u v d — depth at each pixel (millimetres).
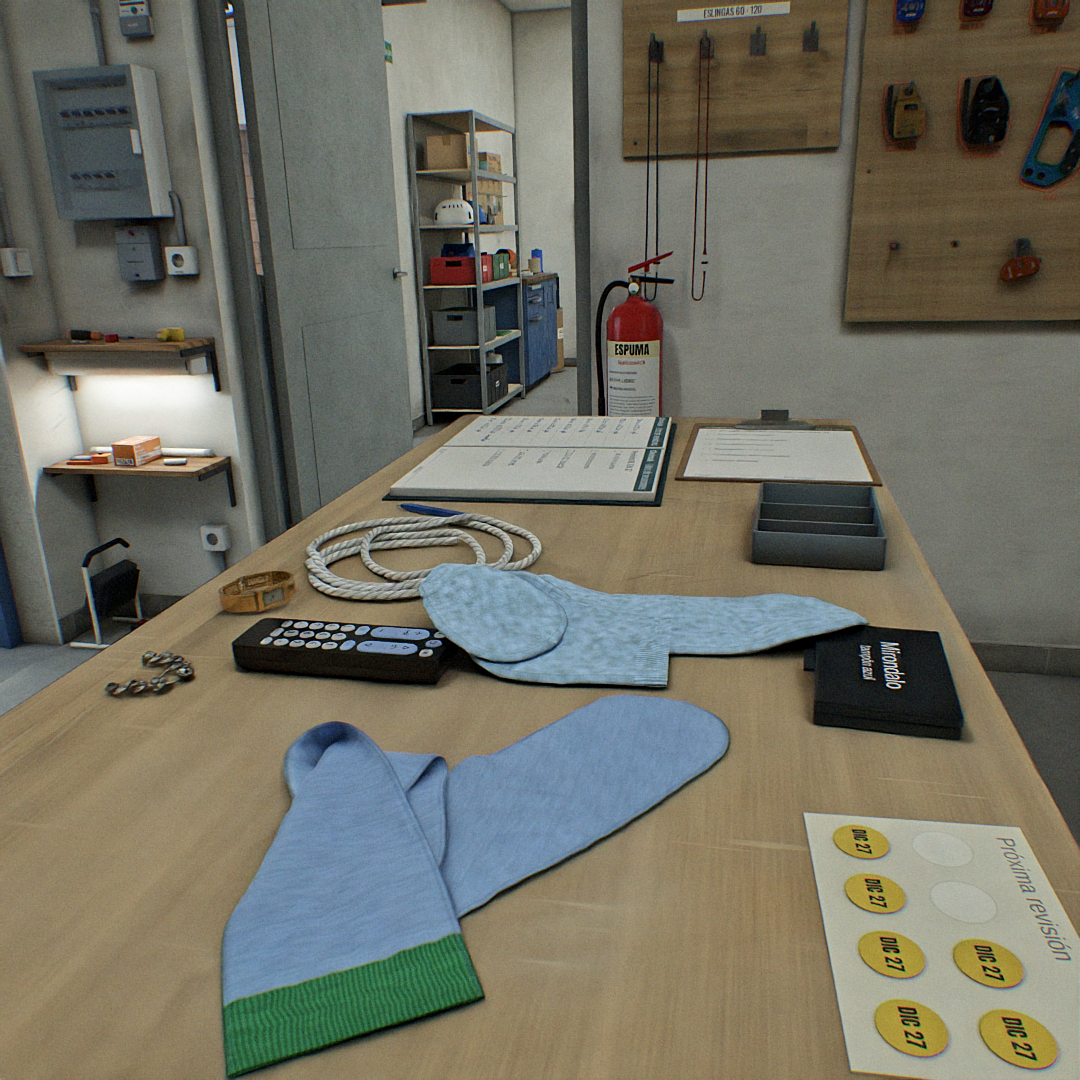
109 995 359
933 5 2068
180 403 2826
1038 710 2330
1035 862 417
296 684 608
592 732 531
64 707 587
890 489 2453
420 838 427
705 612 681
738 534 881
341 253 3224
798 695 574
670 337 2453
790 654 630
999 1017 335
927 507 2447
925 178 2176
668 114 2271
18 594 2872
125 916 402
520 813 459
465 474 1078
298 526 948
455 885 409
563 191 8216
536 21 7838
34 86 2614
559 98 7986
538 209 8310
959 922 382
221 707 581
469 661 634
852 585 748
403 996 350
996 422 2346
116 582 2840
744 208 2317
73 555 2928
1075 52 2039
